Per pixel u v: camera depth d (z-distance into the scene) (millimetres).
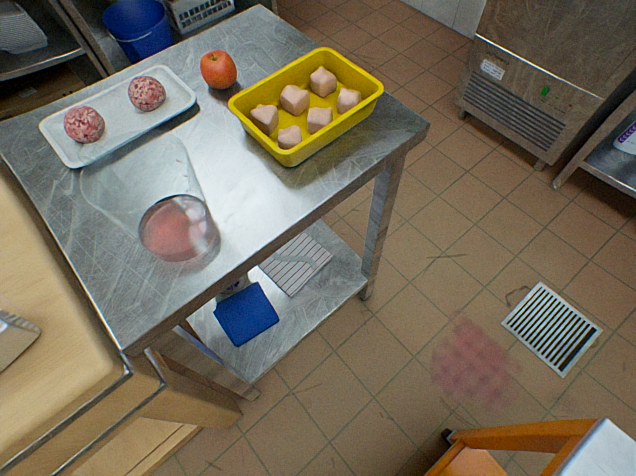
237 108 612
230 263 513
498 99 1585
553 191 1640
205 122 648
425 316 1384
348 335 1358
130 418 612
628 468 492
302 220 552
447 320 1375
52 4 1369
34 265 544
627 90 1475
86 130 594
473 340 1337
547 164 1714
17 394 460
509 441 746
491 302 1404
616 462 494
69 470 589
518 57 1415
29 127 652
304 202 560
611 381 1264
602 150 1487
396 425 1213
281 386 1281
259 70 711
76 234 544
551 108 1433
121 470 986
